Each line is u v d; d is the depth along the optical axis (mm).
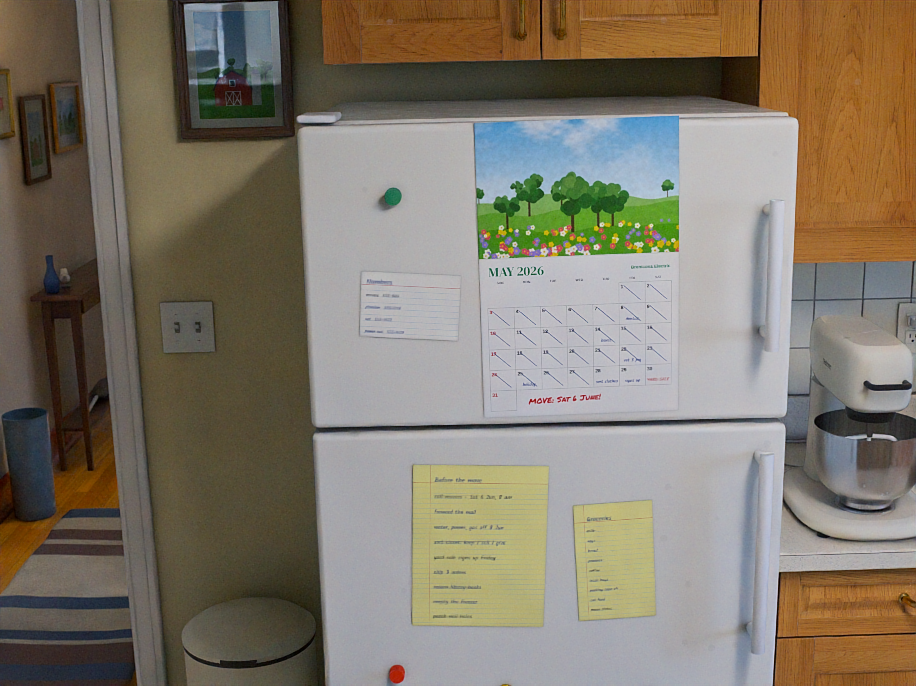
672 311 1881
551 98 2493
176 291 2666
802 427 2722
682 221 1849
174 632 2857
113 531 4673
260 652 2523
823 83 2250
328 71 2556
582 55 2236
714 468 1943
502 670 2025
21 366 5150
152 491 2774
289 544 2806
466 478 1943
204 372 2709
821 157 2283
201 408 2728
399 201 1821
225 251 2645
